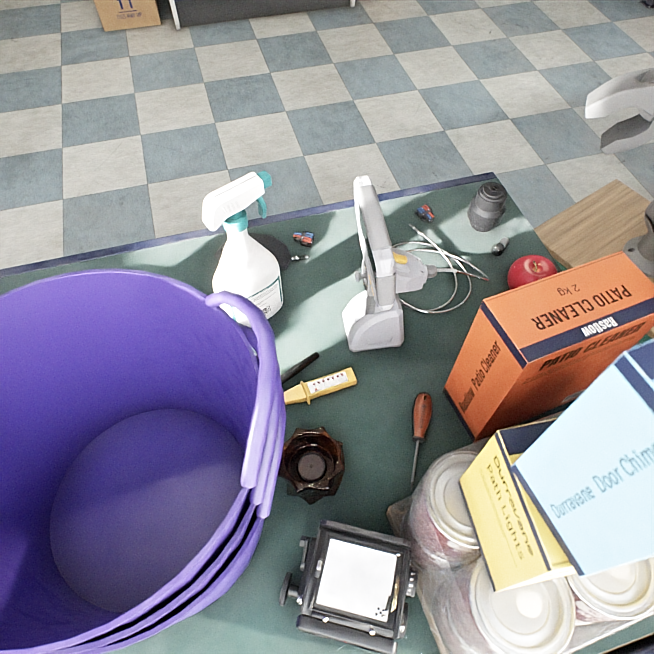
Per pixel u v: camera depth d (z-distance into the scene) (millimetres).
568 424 287
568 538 328
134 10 2437
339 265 914
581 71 2347
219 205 624
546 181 1930
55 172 1919
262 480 397
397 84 2268
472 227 969
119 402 618
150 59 2349
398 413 759
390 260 581
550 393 681
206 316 477
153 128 2072
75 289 482
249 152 1998
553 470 317
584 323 563
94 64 2320
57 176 1907
